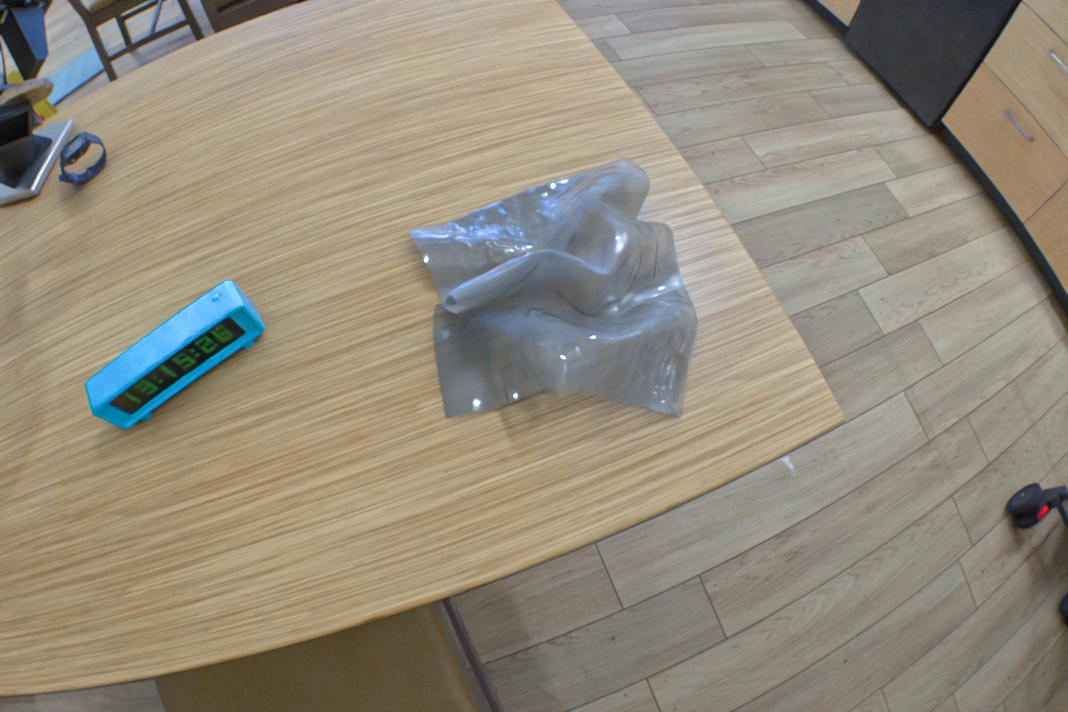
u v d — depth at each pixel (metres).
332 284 0.434
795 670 0.941
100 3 1.293
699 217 0.465
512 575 1.034
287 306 0.425
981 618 0.950
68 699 0.845
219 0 1.180
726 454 0.379
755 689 0.930
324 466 0.373
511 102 0.523
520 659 0.965
